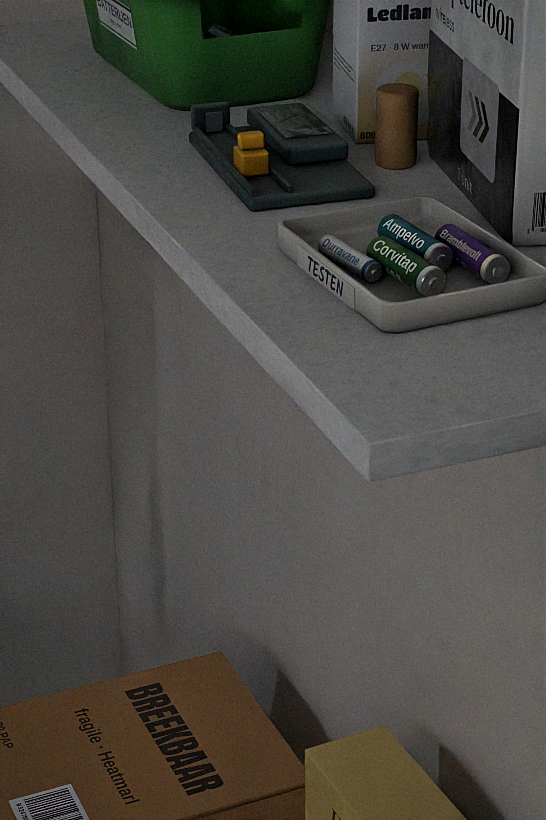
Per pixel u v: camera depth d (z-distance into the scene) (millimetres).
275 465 1534
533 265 814
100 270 1989
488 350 763
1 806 1377
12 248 1936
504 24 846
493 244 844
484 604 1177
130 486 2034
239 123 1058
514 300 796
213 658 1556
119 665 2236
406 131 969
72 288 1985
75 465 2085
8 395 2012
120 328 1952
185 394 1757
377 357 757
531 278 796
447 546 1218
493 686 1186
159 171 979
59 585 2149
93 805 1377
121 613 2189
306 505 1476
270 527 1576
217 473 1701
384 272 836
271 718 1673
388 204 887
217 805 1377
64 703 1497
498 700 1182
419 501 1250
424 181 962
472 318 794
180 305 1720
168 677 1531
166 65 1058
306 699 1564
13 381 2007
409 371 744
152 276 1795
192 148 1015
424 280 800
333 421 717
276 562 1577
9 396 2013
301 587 1524
